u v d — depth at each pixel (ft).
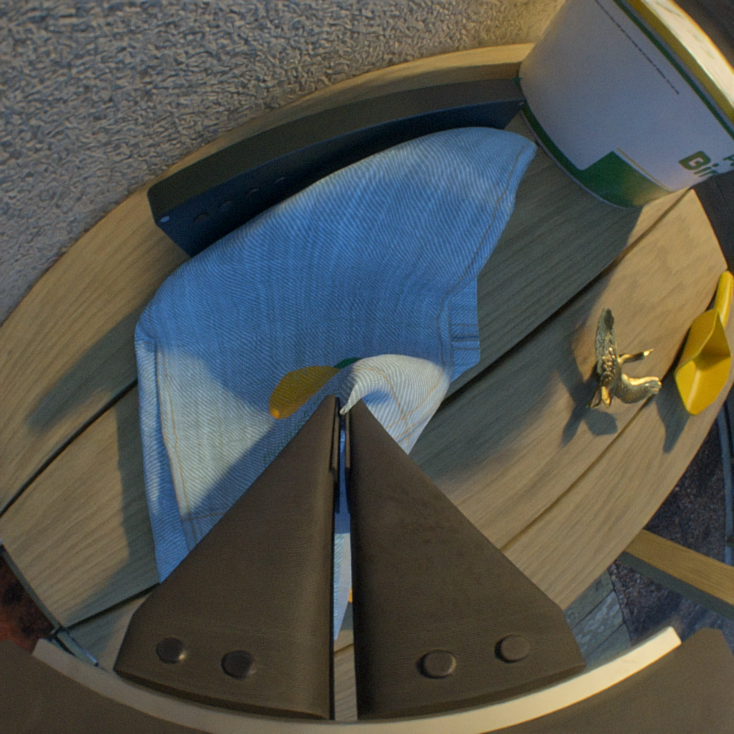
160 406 0.566
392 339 0.665
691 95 0.318
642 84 0.395
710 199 3.067
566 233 0.786
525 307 0.758
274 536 0.188
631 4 0.254
